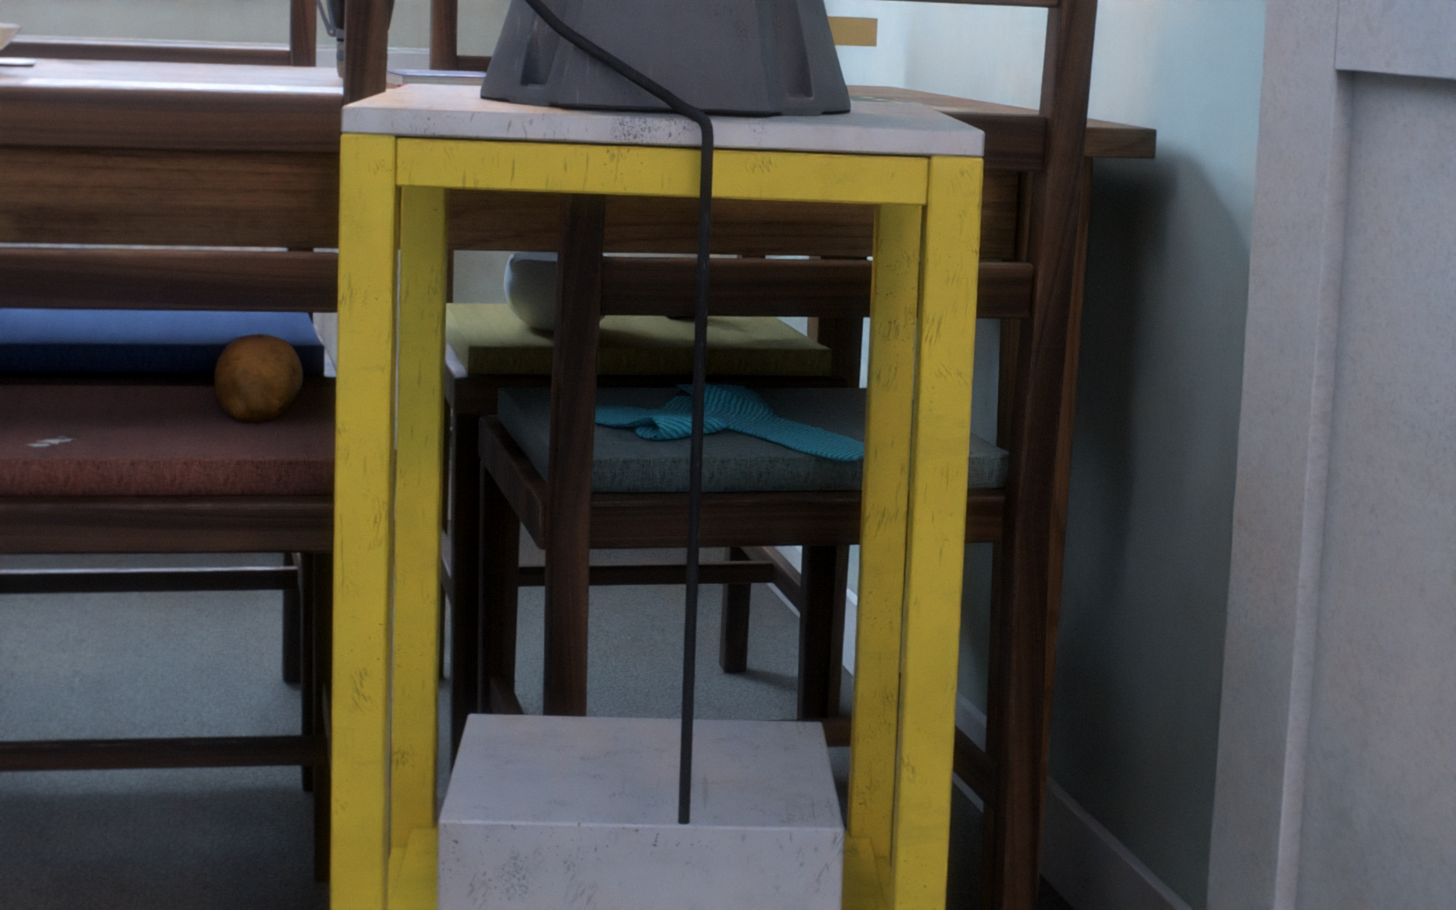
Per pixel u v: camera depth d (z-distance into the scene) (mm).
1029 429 2001
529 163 1444
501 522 2312
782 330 2797
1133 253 2243
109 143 1776
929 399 1478
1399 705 1417
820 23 1590
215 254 1815
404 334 1790
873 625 1843
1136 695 2223
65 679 2945
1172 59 2156
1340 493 1495
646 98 1492
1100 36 2329
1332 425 1507
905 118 1576
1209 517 2068
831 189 1459
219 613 3290
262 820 2484
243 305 1827
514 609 2327
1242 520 1601
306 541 1906
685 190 1453
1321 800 1514
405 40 3829
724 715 2929
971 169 1462
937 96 2678
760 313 1930
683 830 1570
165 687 2934
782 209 2110
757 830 1574
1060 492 2198
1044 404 1999
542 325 2699
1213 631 2057
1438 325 1379
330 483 1933
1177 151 2144
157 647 3108
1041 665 2032
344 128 1432
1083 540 2361
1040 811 2239
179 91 1781
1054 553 2205
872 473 1828
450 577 2716
